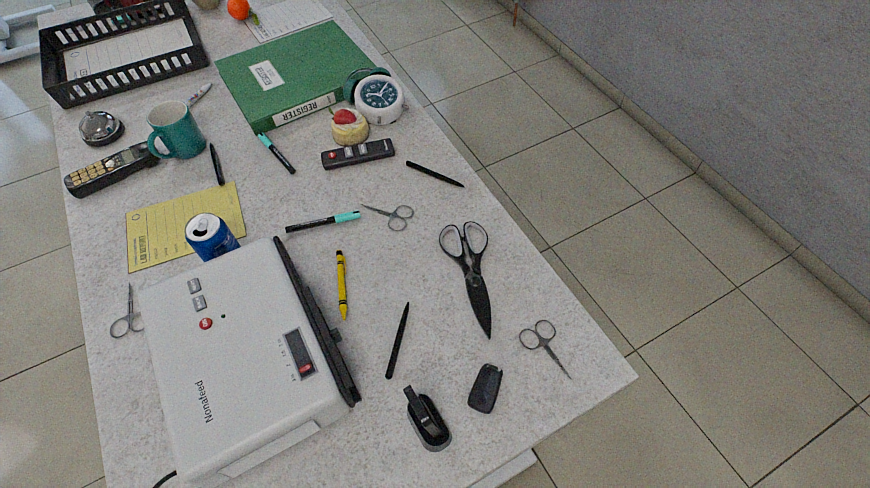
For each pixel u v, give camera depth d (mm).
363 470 678
